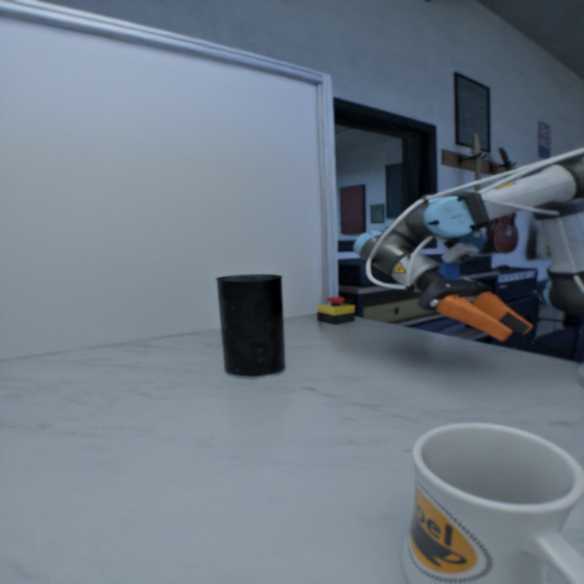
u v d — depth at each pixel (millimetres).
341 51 1782
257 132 894
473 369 592
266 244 964
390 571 218
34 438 393
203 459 359
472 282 508
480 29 2424
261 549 240
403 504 283
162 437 403
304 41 1654
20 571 216
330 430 416
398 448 370
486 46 2491
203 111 811
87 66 667
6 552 231
